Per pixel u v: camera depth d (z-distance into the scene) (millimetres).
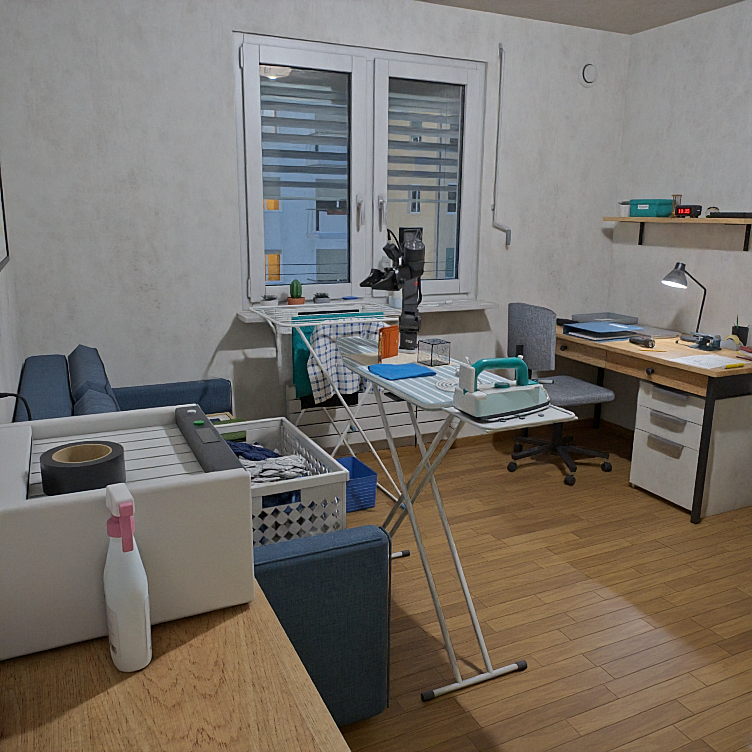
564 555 2845
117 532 866
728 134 3537
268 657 924
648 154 4016
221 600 1016
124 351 3200
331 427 3669
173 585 979
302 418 3584
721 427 3136
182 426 1239
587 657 2191
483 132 3783
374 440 3801
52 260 2990
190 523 970
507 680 2079
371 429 3791
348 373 2956
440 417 3960
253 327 3443
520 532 3046
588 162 4120
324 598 1711
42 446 1180
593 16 3687
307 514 1885
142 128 3032
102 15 2876
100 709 825
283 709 828
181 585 984
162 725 801
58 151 2912
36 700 840
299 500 2008
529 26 3753
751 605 2496
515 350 3681
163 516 951
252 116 3224
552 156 3999
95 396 2131
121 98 2972
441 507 2274
